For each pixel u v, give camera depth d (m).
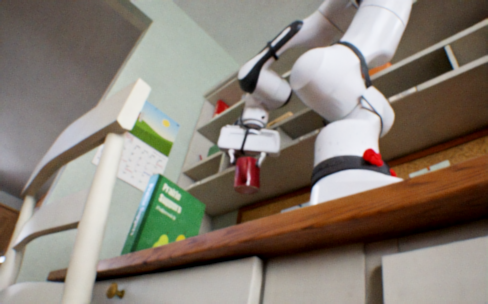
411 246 0.315
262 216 1.305
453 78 0.730
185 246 0.495
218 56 2.112
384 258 0.308
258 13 1.932
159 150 1.505
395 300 0.278
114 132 0.407
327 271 0.363
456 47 0.789
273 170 1.162
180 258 0.503
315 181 0.513
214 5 1.931
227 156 1.335
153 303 0.535
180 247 0.504
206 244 0.460
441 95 0.778
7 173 4.384
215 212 1.521
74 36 2.255
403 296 0.274
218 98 1.791
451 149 0.881
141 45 1.639
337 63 0.580
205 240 0.467
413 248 0.312
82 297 0.324
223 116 1.554
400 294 0.277
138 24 1.796
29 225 0.515
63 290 0.328
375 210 0.300
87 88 2.695
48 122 3.187
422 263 0.278
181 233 0.767
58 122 3.161
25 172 4.245
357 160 0.481
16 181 4.558
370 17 0.620
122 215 1.272
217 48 2.133
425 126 0.873
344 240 0.356
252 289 0.404
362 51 0.598
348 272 0.344
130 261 0.601
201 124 1.718
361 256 0.343
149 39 1.695
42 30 2.240
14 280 0.559
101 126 0.415
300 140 1.008
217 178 1.267
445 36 1.041
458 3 0.948
